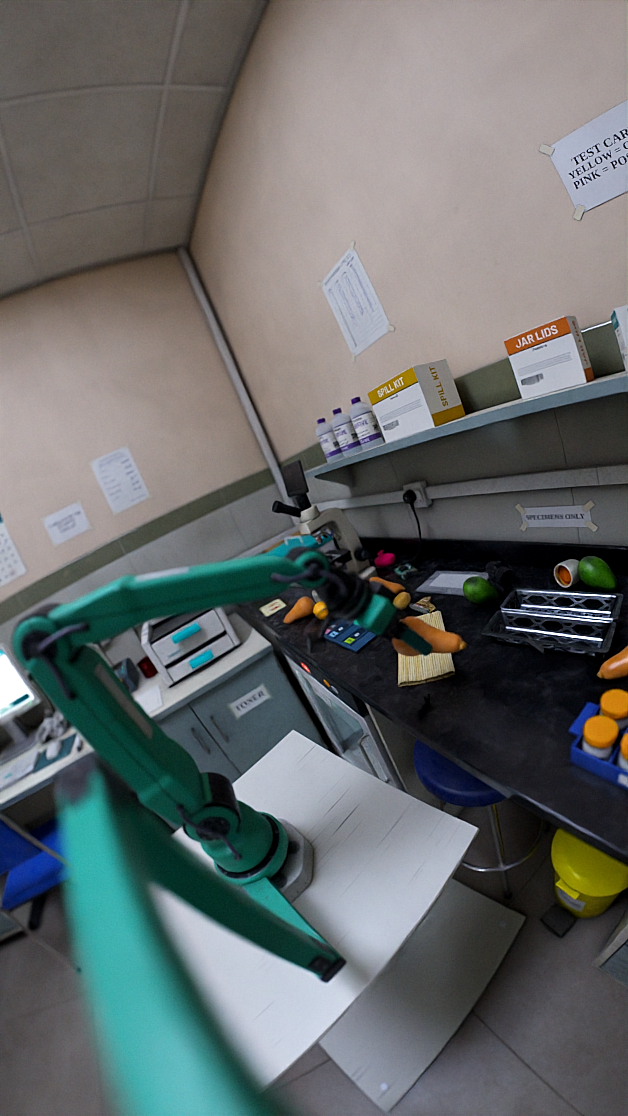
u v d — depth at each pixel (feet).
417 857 1.431
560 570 2.322
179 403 5.386
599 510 2.077
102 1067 1.195
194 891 0.615
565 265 1.444
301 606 3.692
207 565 1.370
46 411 4.347
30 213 2.569
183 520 5.595
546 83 0.751
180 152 2.832
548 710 1.464
